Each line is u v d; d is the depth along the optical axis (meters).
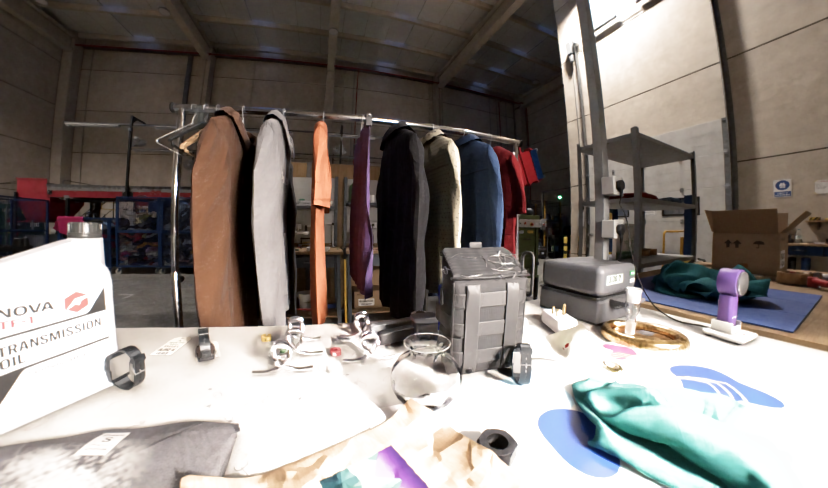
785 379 0.289
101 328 0.297
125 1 7.332
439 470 0.227
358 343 0.553
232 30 9.600
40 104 7.477
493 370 0.433
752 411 0.245
